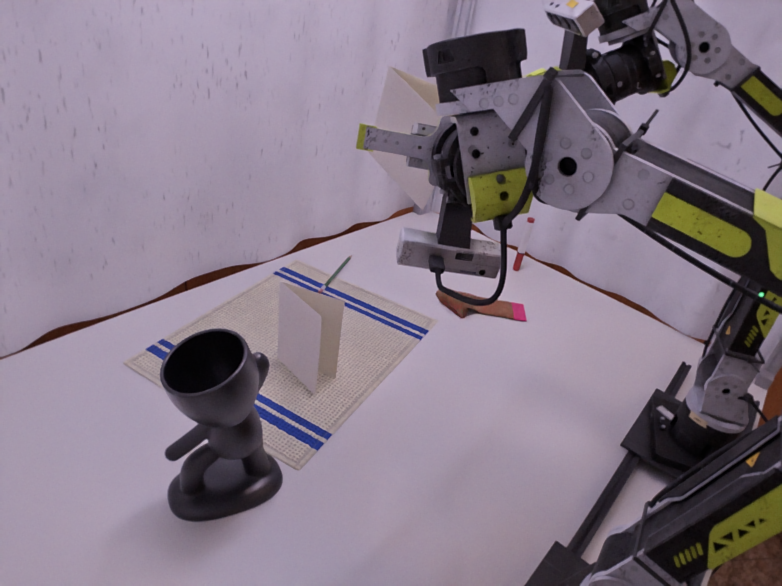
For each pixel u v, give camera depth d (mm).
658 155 327
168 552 561
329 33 989
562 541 657
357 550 604
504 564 618
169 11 740
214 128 899
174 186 887
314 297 776
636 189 302
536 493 716
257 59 879
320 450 720
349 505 654
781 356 997
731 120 972
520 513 684
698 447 756
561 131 309
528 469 750
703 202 282
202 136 888
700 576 615
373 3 1022
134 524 580
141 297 915
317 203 1187
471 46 325
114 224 814
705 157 1024
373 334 954
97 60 682
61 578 511
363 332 955
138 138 782
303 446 717
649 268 1176
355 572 581
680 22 511
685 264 1109
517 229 1350
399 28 1108
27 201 707
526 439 800
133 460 652
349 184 1223
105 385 748
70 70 664
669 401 866
